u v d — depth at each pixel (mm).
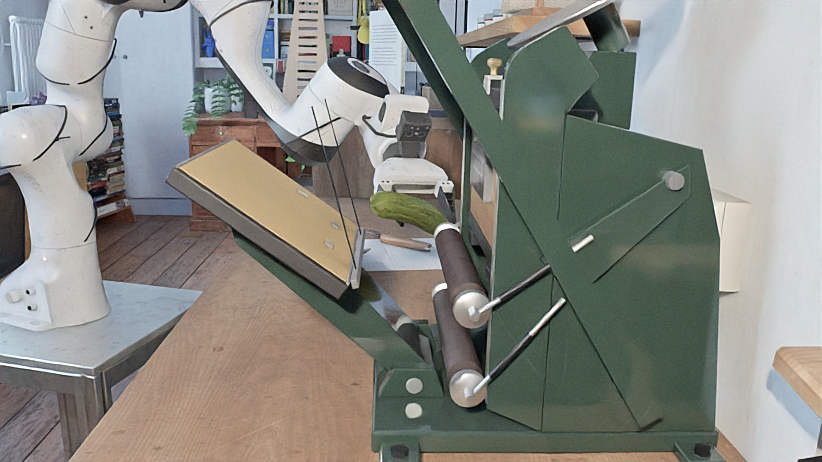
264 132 4559
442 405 662
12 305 1260
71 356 1114
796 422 548
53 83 1161
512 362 599
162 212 5165
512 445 618
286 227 625
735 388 648
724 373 670
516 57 538
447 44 504
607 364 568
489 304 572
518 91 544
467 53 2818
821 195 522
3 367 1121
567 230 572
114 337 1196
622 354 567
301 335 879
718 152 691
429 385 673
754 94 622
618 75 646
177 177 570
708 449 600
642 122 900
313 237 654
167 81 4923
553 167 559
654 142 557
